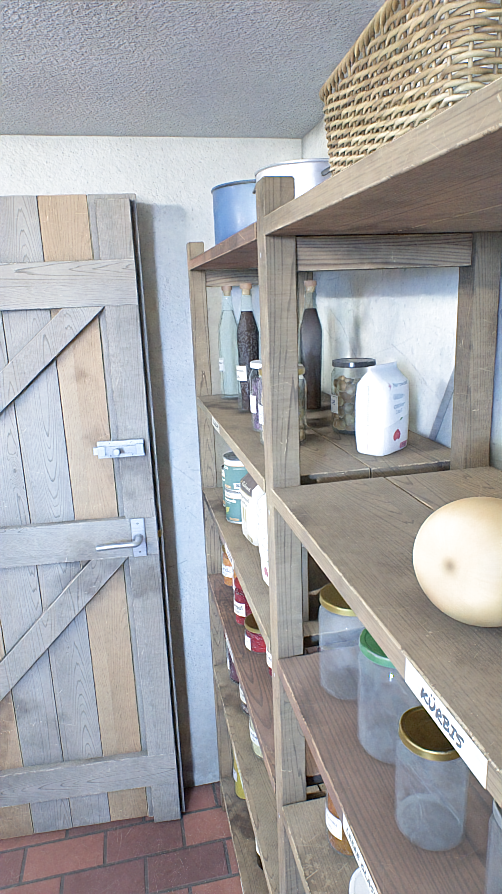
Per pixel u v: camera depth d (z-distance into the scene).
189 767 2.131
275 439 0.838
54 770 1.896
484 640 0.464
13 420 1.648
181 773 2.000
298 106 1.419
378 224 0.687
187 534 1.923
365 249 0.810
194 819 2.016
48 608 1.767
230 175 1.697
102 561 1.754
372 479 0.873
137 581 1.784
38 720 1.878
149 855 1.892
